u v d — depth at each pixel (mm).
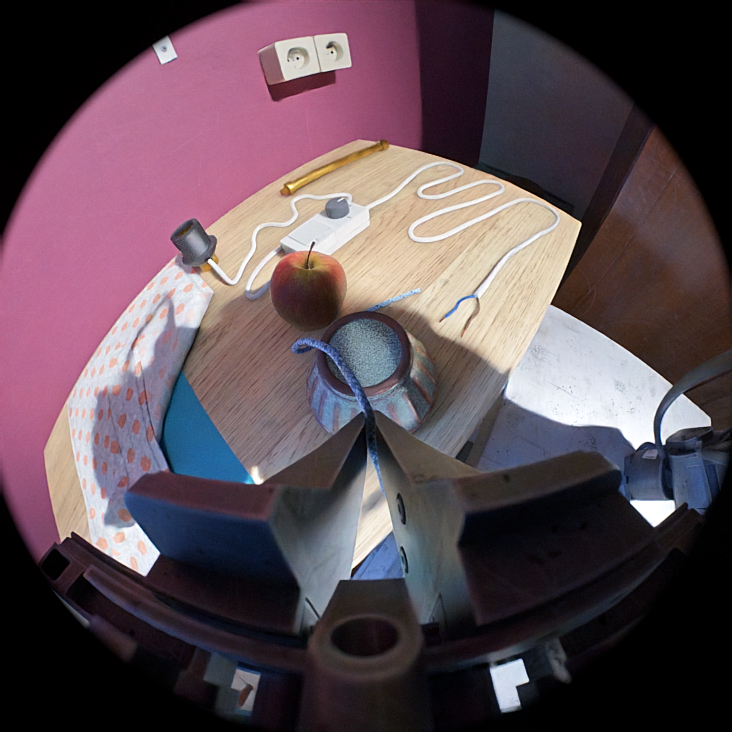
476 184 280
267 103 235
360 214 238
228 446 181
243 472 172
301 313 170
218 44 114
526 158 631
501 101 493
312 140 339
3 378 121
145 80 97
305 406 187
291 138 311
